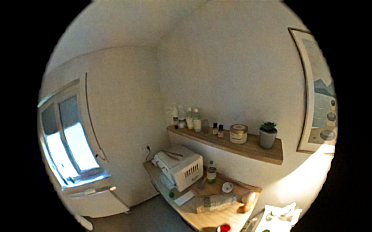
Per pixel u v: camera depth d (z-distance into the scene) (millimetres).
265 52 262
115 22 281
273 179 337
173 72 878
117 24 320
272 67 268
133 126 994
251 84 396
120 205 658
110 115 789
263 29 191
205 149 818
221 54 463
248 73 387
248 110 451
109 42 502
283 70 224
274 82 289
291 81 206
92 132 633
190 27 531
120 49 705
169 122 1201
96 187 549
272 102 328
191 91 764
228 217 317
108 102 757
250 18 200
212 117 671
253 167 473
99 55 536
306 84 124
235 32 326
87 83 525
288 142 272
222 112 595
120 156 880
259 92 373
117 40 549
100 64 587
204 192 600
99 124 698
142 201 1032
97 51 493
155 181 766
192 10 405
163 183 726
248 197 370
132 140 992
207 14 368
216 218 337
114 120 827
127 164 939
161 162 712
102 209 407
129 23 389
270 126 285
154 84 1119
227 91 524
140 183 1051
